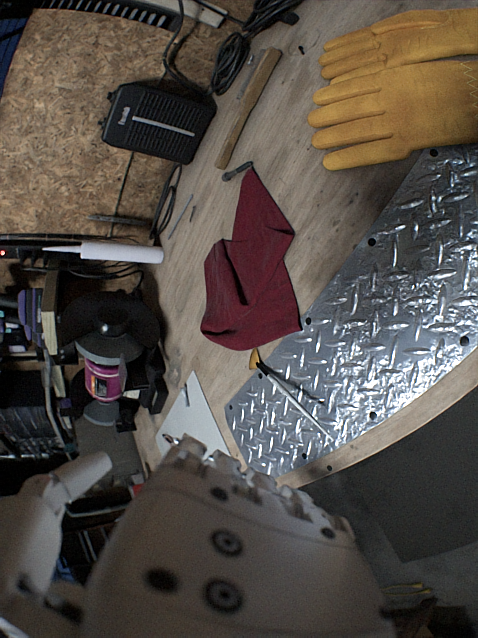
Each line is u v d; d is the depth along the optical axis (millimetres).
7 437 1006
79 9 192
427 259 177
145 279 809
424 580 558
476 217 134
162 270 675
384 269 212
